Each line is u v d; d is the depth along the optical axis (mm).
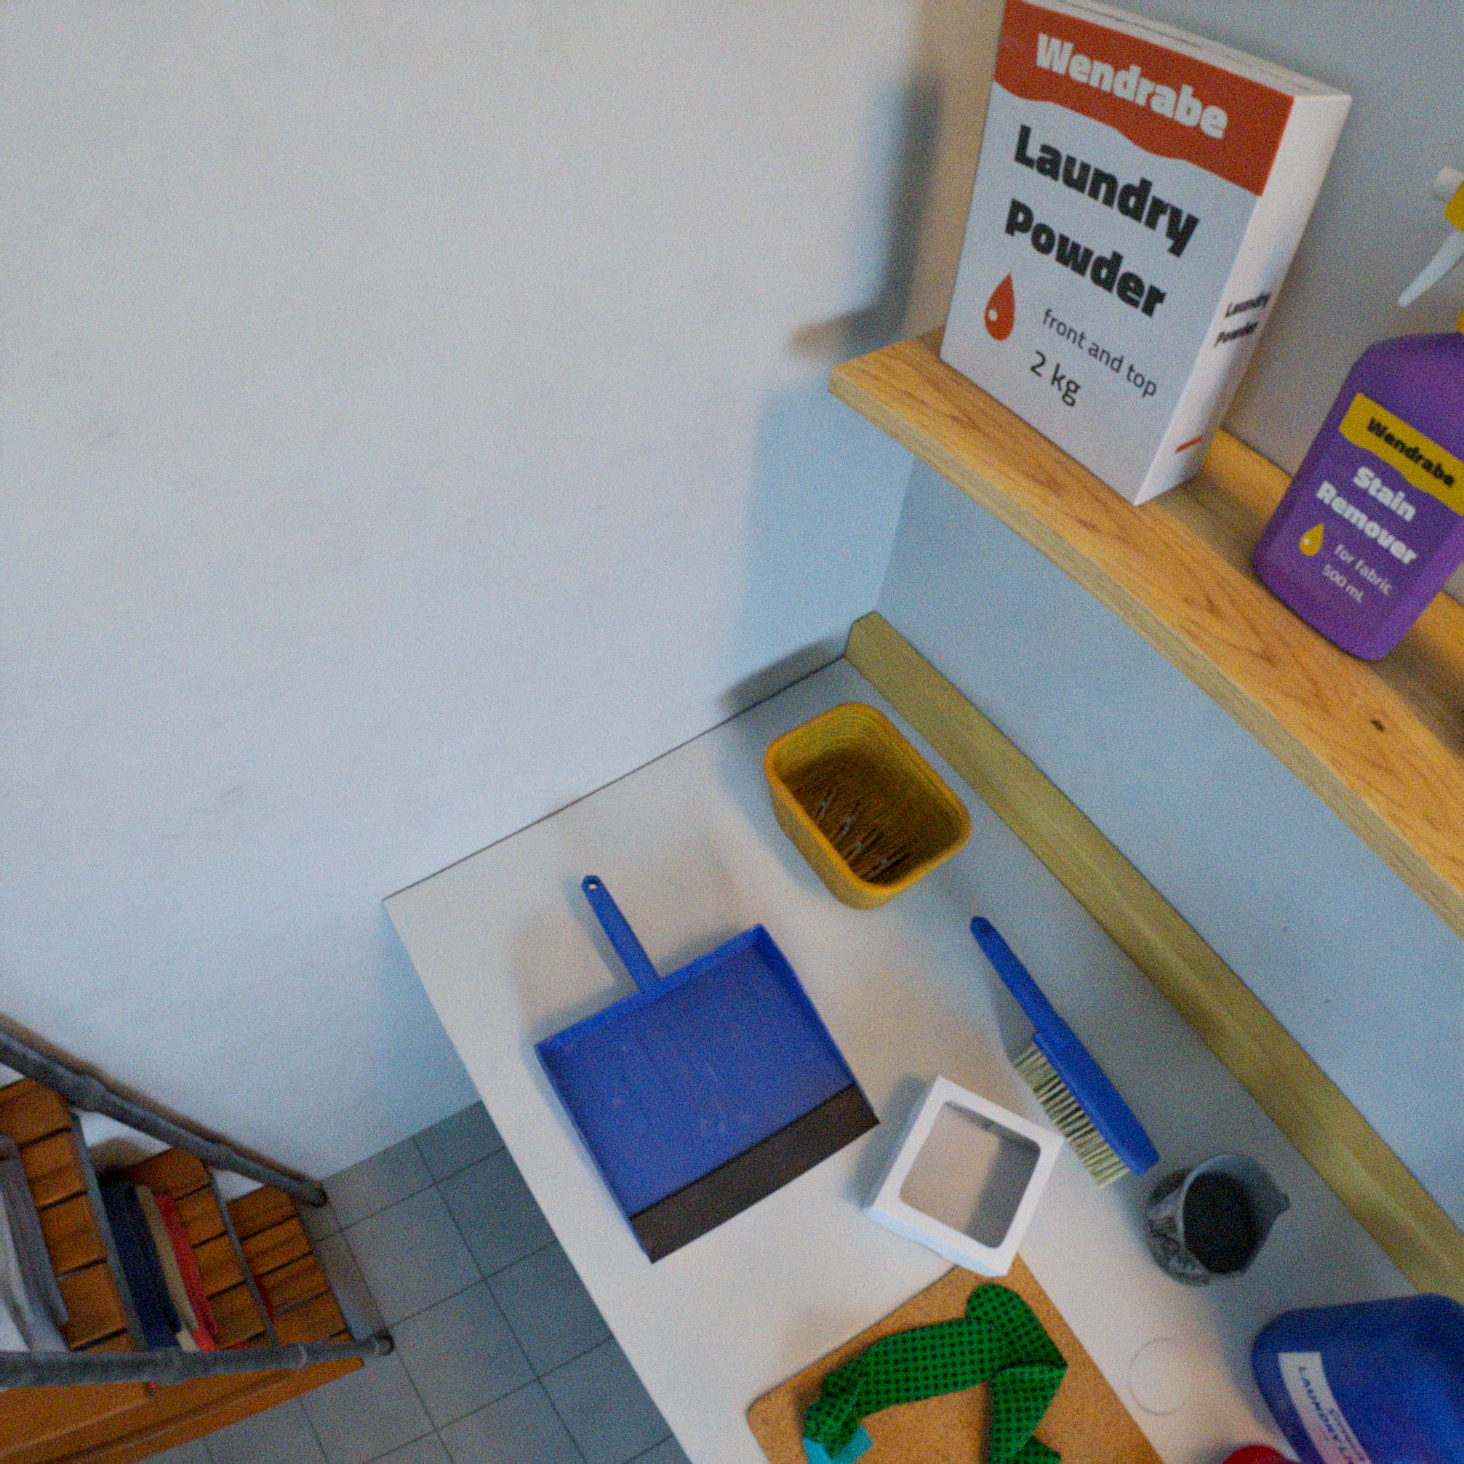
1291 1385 462
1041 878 860
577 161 487
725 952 799
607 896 835
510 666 766
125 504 486
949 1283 613
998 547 819
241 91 373
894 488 896
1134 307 439
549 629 760
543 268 527
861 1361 569
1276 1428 475
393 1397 1227
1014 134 463
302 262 449
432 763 801
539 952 862
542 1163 723
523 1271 1371
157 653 566
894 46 530
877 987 806
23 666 515
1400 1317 394
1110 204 424
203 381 464
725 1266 651
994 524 812
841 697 1041
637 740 960
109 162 363
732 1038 784
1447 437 310
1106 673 749
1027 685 856
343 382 511
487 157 460
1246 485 504
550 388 592
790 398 721
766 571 872
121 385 440
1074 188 442
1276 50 391
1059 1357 553
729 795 966
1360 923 559
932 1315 598
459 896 909
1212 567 458
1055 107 427
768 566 868
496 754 842
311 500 554
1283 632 421
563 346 574
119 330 420
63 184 358
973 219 525
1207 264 384
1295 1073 629
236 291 440
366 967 999
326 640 638
